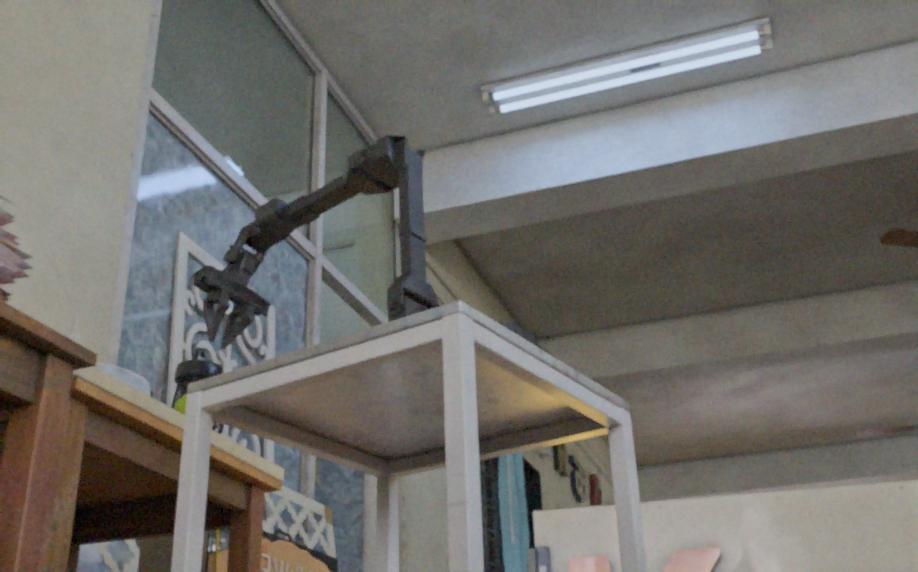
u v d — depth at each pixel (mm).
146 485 1896
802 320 6551
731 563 2548
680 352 6749
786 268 6244
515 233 5784
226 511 1914
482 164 4860
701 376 6899
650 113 4649
